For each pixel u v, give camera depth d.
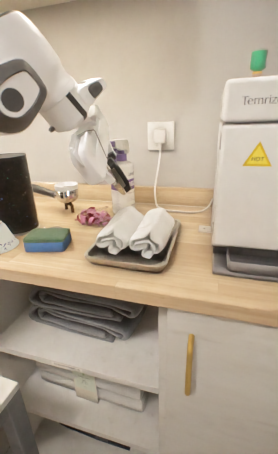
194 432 0.543
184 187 0.815
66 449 0.860
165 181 0.834
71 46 0.765
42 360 0.645
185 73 0.704
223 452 0.540
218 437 0.527
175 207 0.818
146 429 0.694
